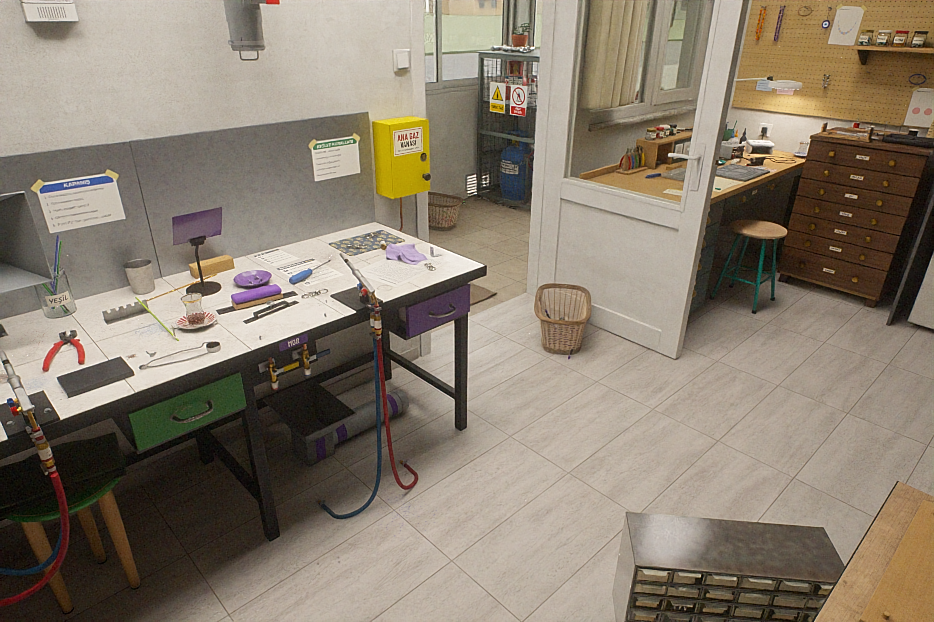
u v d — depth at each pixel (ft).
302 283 6.770
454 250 14.843
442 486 7.579
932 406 9.194
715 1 8.098
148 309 5.981
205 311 6.010
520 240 15.514
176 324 5.760
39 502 5.253
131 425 5.102
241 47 6.274
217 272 6.997
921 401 9.309
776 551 5.312
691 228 9.356
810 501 7.403
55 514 5.183
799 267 12.844
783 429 8.662
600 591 6.240
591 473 7.813
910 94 11.709
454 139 17.769
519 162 18.083
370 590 6.227
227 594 6.170
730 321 11.621
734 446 8.317
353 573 6.411
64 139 5.853
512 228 16.340
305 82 7.335
